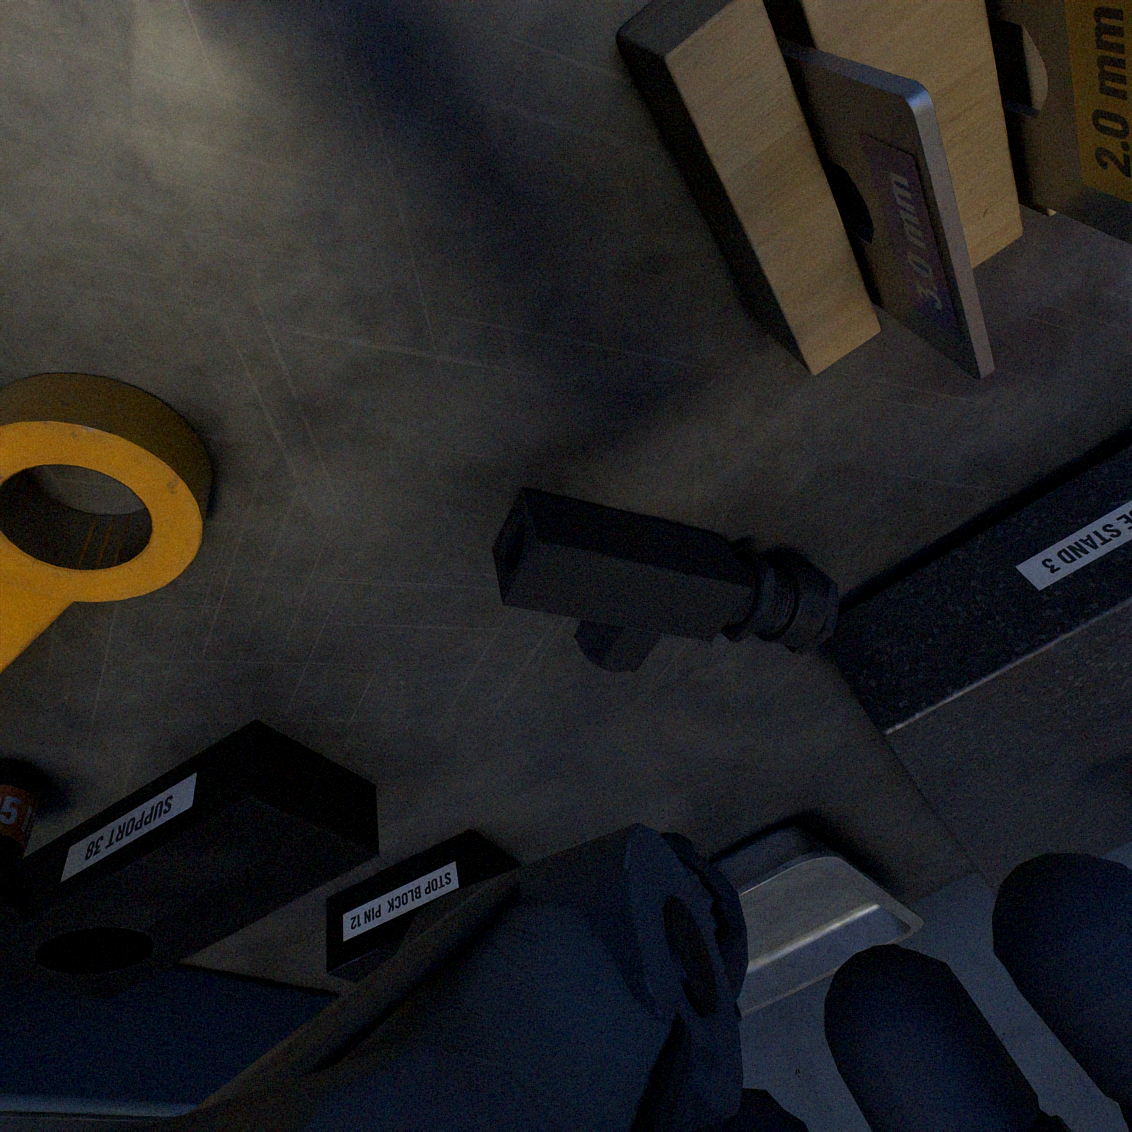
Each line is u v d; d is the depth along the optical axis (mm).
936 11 131
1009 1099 65
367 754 285
